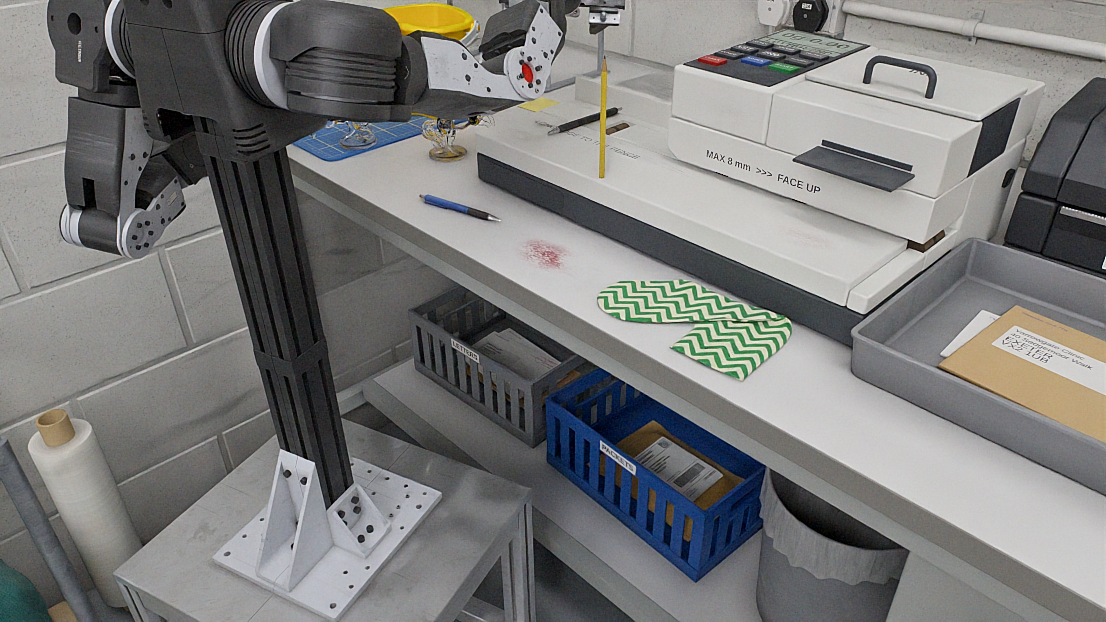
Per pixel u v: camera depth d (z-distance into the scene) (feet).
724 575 4.657
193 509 4.018
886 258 2.742
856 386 2.542
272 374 3.296
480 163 3.804
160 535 3.881
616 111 3.869
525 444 5.593
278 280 3.014
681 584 4.608
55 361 4.715
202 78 2.473
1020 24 3.738
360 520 3.864
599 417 5.612
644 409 5.849
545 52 2.990
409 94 2.558
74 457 4.540
